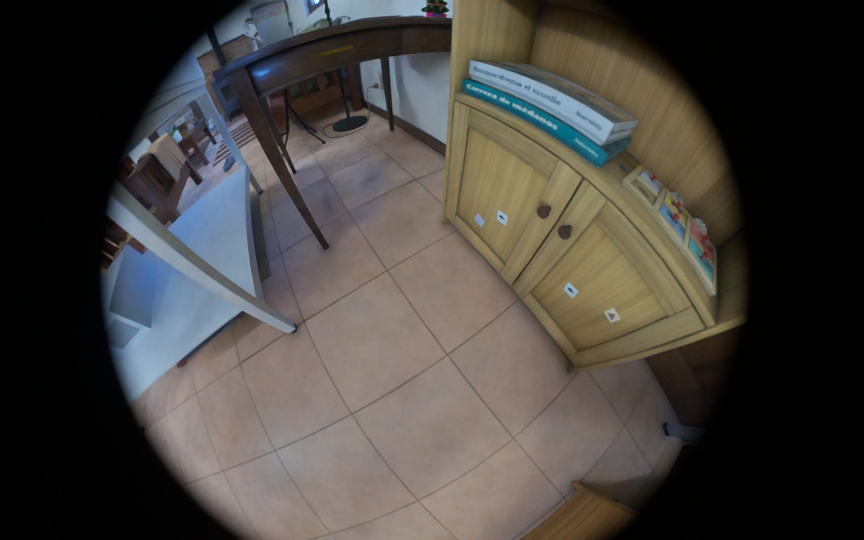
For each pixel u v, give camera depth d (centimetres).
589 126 24.3
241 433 47.8
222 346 63.1
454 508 40.8
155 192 61.7
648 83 19.6
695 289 17.1
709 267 17.5
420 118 107.8
